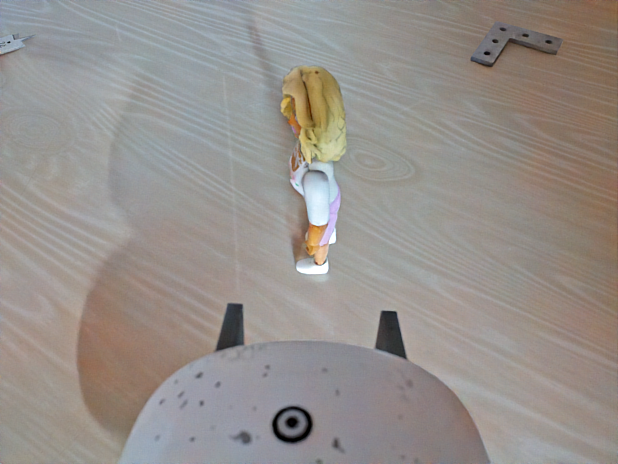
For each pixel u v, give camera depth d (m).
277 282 0.271
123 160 0.334
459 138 0.330
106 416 0.232
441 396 0.086
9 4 0.470
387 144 0.330
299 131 0.183
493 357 0.239
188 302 0.266
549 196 0.296
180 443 0.073
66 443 0.226
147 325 0.259
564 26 0.401
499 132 0.331
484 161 0.316
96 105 0.372
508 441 0.216
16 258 0.290
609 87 0.353
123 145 0.343
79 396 0.238
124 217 0.304
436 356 0.241
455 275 0.267
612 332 0.243
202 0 0.456
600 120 0.333
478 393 0.229
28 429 0.230
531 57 0.378
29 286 0.278
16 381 0.245
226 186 0.315
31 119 0.366
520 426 0.220
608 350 0.238
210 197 0.310
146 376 0.243
